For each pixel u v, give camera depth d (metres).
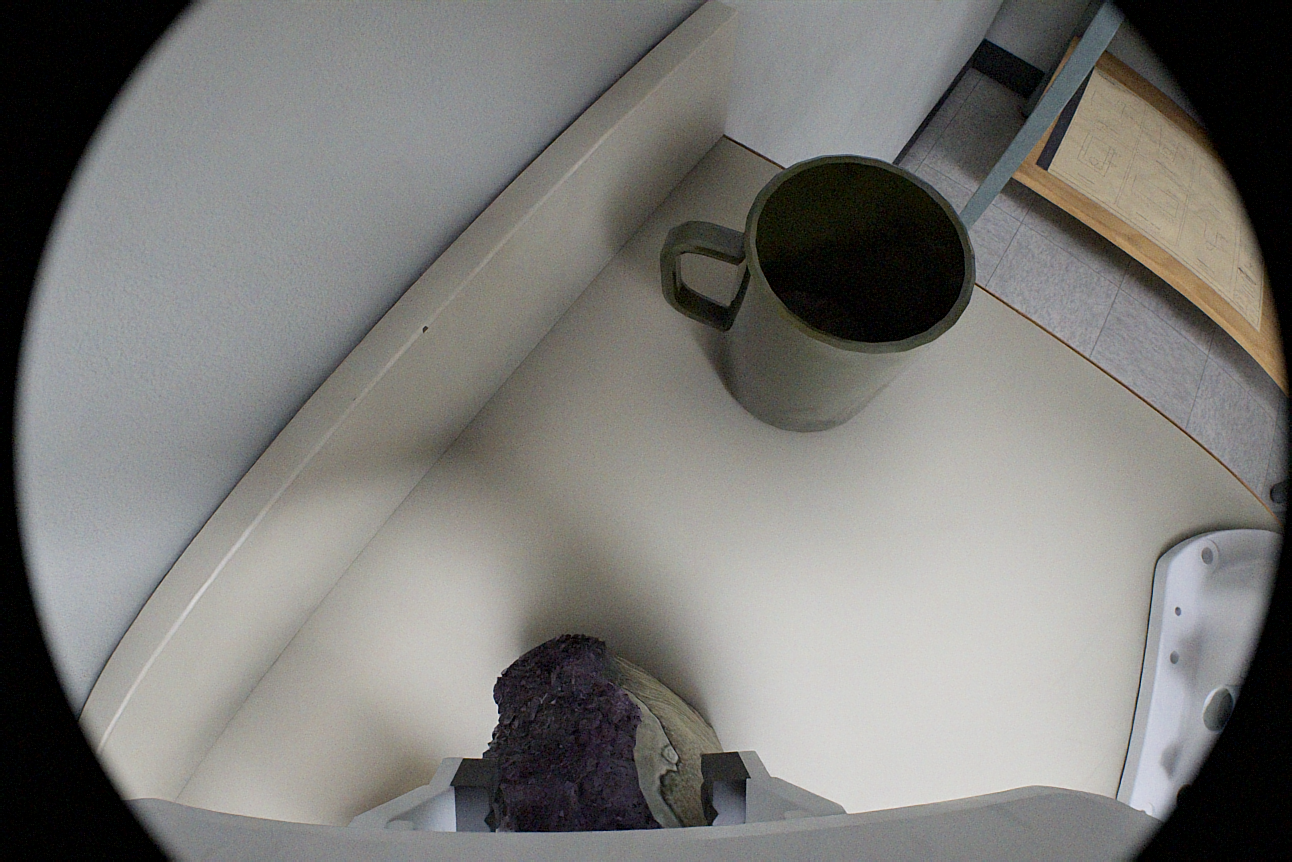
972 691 0.234
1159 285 1.291
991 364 0.276
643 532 0.256
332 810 0.225
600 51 0.213
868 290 0.255
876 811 0.099
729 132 0.372
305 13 0.114
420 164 0.176
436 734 0.234
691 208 0.304
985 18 1.173
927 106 1.214
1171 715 0.216
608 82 0.230
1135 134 1.064
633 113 0.226
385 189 0.170
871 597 0.246
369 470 0.222
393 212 0.179
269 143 0.128
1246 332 0.930
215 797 0.225
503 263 0.216
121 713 0.163
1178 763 0.207
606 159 0.231
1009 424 0.267
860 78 0.570
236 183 0.127
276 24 0.110
